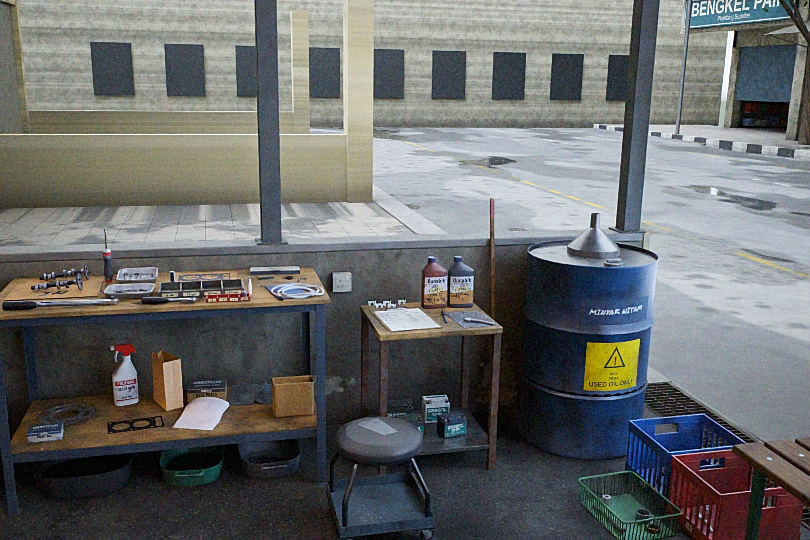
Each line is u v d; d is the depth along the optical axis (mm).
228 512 3065
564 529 2987
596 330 3394
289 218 9466
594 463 3507
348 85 10359
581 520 3050
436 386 3935
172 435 3118
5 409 2915
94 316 2916
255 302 3024
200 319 3581
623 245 3807
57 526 2952
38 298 3015
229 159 10316
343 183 10740
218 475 3314
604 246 3582
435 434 3496
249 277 3398
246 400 3463
